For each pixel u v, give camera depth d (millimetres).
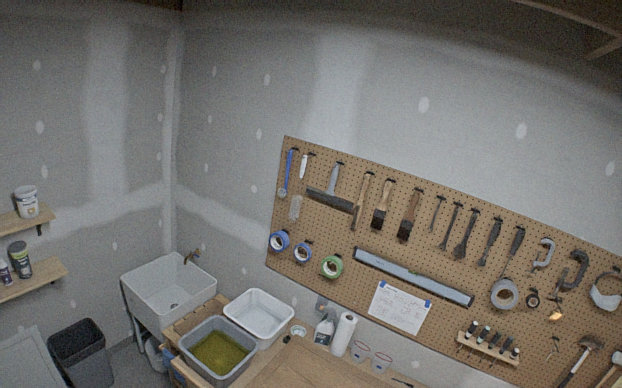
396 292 1403
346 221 1456
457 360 1329
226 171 1840
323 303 1688
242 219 1870
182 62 1820
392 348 1523
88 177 1606
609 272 807
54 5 1064
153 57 1696
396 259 1363
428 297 1319
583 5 469
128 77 1607
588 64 751
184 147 2006
